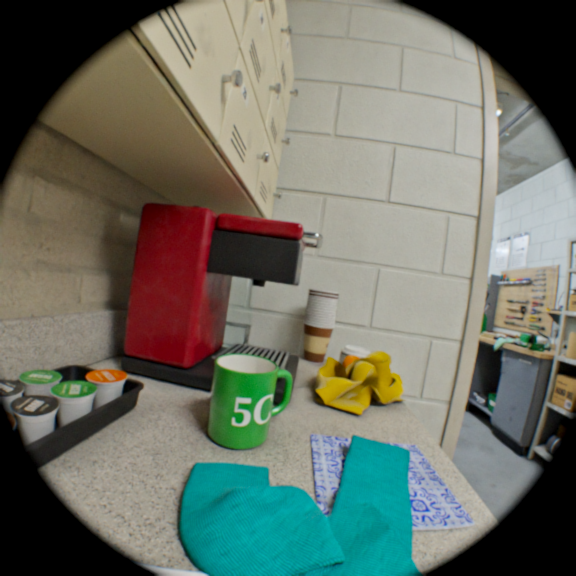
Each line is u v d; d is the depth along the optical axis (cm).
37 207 33.8
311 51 86.6
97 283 48.9
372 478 27.8
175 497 21.7
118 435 28.7
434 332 83.9
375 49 84.6
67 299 42.5
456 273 83.2
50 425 22.3
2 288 30.1
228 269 46.0
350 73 85.5
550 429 187.7
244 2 33.4
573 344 167.6
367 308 85.7
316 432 37.7
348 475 27.8
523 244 296.8
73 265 43.1
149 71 22.0
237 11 32.3
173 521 19.1
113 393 32.3
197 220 45.0
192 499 20.1
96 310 49.7
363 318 85.8
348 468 29.1
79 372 37.2
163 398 40.3
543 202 264.9
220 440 30.6
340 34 85.7
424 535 20.4
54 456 21.3
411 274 84.5
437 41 82.5
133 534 16.7
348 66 85.5
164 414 35.7
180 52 23.2
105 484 21.0
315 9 86.4
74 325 42.4
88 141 37.5
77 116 29.9
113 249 52.1
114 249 52.4
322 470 28.9
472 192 82.3
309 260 87.3
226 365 36.3
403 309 84.8
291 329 88.0
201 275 45.5
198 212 45.0
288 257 45.1
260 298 88.8
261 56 46.9
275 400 44.1
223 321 59.8
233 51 34.8
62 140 35.7
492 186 80.5
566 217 227.9
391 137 84.6
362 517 19.9
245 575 14.4
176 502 21.2
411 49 83.9
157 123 31.6
